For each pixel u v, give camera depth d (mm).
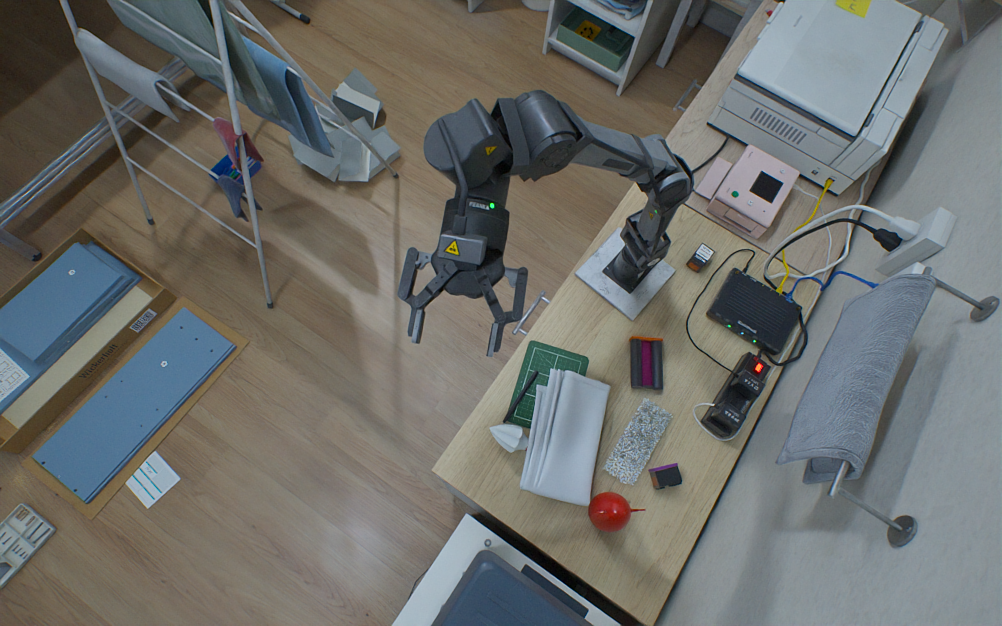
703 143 1311
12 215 1703
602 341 1122
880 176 1366
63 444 1646
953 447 577
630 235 1038
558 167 587
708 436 1069
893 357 623
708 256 1160
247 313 1844
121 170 1999
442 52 2286
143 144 2042
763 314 1133
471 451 1030
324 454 1704
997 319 636
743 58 1413
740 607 766
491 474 1018
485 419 1052
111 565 1563
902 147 1345
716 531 990
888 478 643
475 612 621
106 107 1548
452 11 2367
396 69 2239
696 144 1309
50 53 2156
